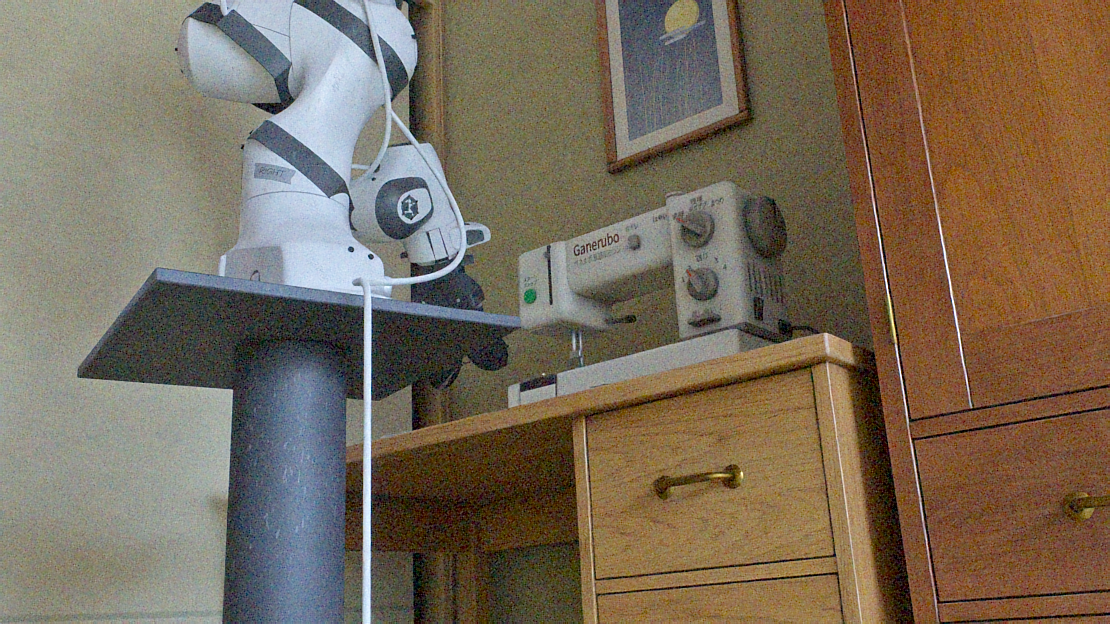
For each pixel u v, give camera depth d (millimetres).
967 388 961
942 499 954
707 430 1093
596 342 1877
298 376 982
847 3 1125
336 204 1063
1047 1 993
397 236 1481
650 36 1935
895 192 1045
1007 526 914
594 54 2028
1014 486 917
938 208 1017
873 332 1028
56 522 1449
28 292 1494
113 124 1664
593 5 2057
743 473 1056
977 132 1010
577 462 1191
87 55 1656
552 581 1829
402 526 1765
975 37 1032
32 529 1422
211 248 1755
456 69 2284
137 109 1705
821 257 1626
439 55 2311
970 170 1007
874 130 1074
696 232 1327
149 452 1582
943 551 944
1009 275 963
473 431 1277
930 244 1011
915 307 1007
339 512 982
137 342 971
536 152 2074
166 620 1541
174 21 1804
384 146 1126
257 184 1044
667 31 1911
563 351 1922
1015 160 981
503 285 2056
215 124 1821
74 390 1513
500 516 1863
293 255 942
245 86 1109
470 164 2191
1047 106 973
